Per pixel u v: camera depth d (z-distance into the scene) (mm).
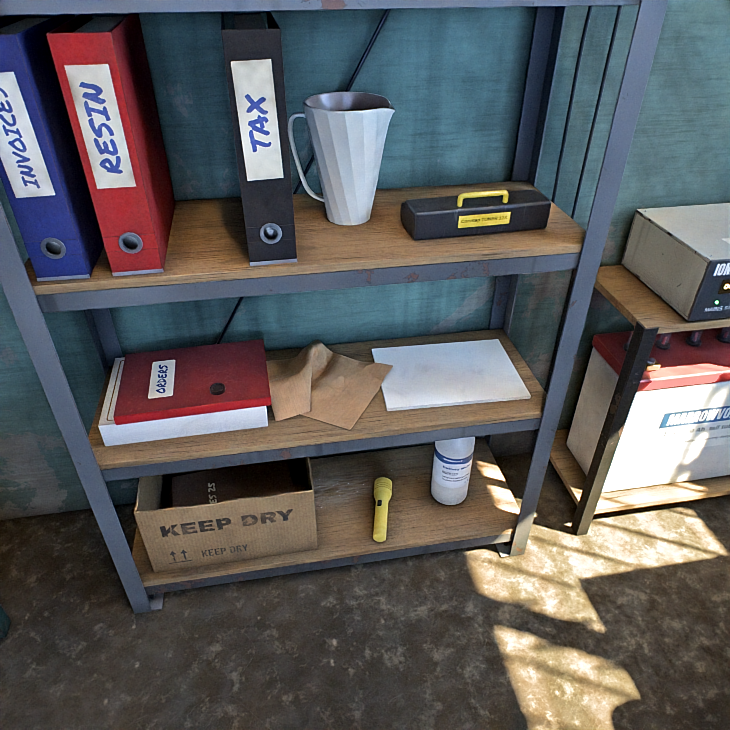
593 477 1383
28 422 1376
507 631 1295
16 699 1179
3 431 1379
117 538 1177
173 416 1085
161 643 1272
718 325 1166
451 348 1348
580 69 1125
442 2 731
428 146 1161
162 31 975
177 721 1147
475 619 1318
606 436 1309
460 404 1200
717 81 1185
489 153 1190
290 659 1245
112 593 1368
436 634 1290
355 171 959
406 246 962
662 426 1381
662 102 1191
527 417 1183
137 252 862
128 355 1212
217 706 1169
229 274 893
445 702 1176
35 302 861
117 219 829
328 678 1213
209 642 1274
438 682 1207
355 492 1484
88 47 706
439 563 1435
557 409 1178
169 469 1101
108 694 1187
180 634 1289
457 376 1263
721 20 1117
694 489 1508
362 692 1191
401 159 1167
